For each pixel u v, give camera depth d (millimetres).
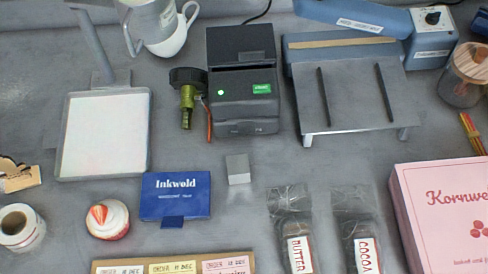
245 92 811
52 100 943
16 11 990
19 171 824
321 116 843
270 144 882
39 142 895
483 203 742
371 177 844
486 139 877
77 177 837
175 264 750
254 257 776
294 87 946
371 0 1035
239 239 792
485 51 821
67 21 1025
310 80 883
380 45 924
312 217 809
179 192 817
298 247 730
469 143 874
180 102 896
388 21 855
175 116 918
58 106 936
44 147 869
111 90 934
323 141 883
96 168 860
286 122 906
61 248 791
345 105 853
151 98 924
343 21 837
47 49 1011
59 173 857
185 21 947
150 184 826
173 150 880
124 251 786
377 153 868
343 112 846
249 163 863
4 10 986
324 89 862
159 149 882
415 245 722
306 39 936
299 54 917
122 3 687
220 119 841
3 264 780
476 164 776
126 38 693
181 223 774
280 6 1031
